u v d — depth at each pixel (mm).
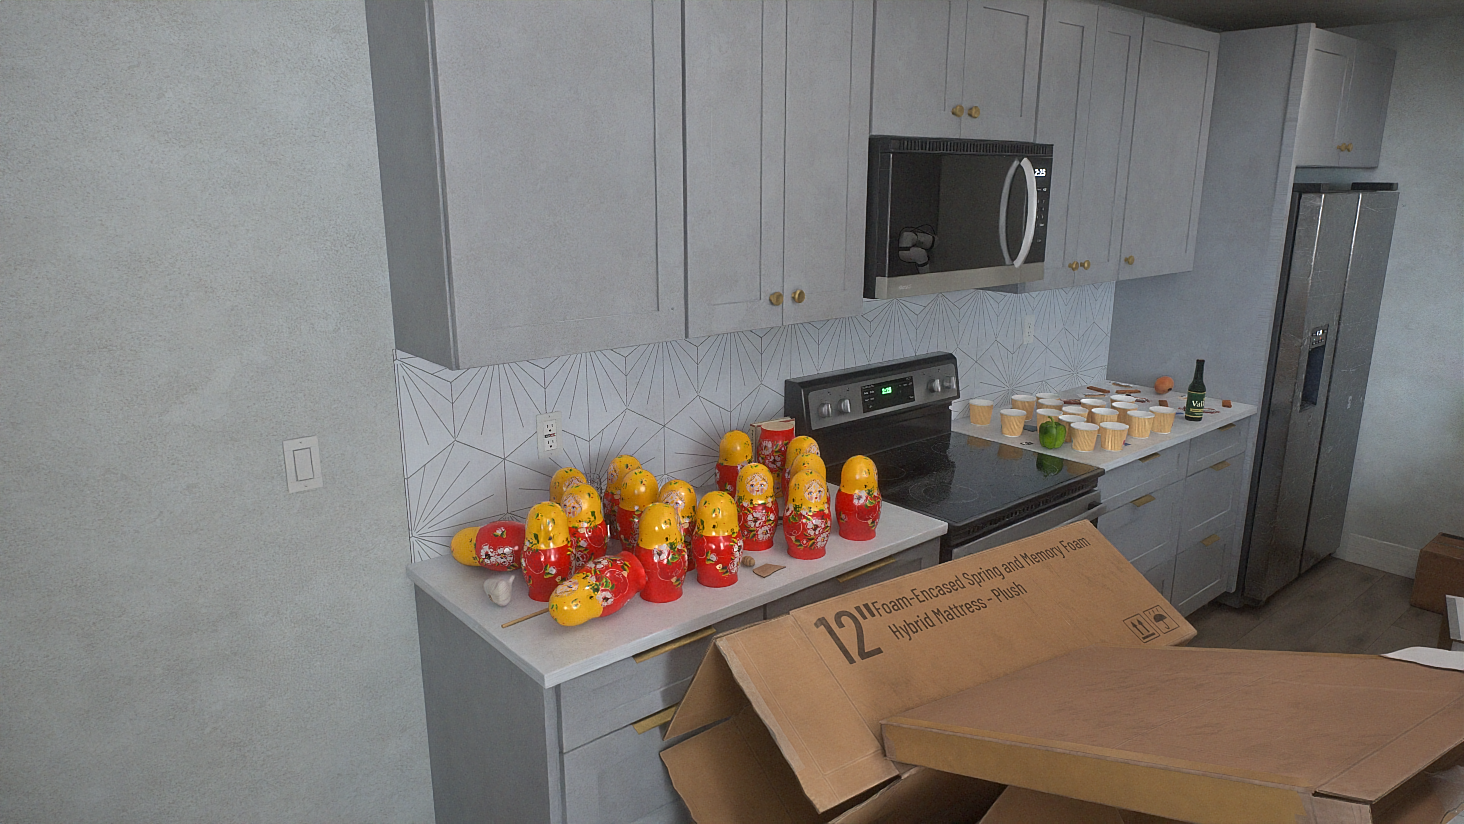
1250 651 1666
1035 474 2844
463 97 1720
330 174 1903
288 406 1934
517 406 2276
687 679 1956
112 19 1624
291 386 1930
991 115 2758
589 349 1999
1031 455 3038
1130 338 4065
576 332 1970
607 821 1892
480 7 1716
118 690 1825
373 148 1949
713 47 2071
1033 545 2214
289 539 1985
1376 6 3696
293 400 1938
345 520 2056
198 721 1933
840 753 1597
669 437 2604
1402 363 4225
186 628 1885
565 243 1921
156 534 1818
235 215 1805
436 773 2280
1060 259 3159
